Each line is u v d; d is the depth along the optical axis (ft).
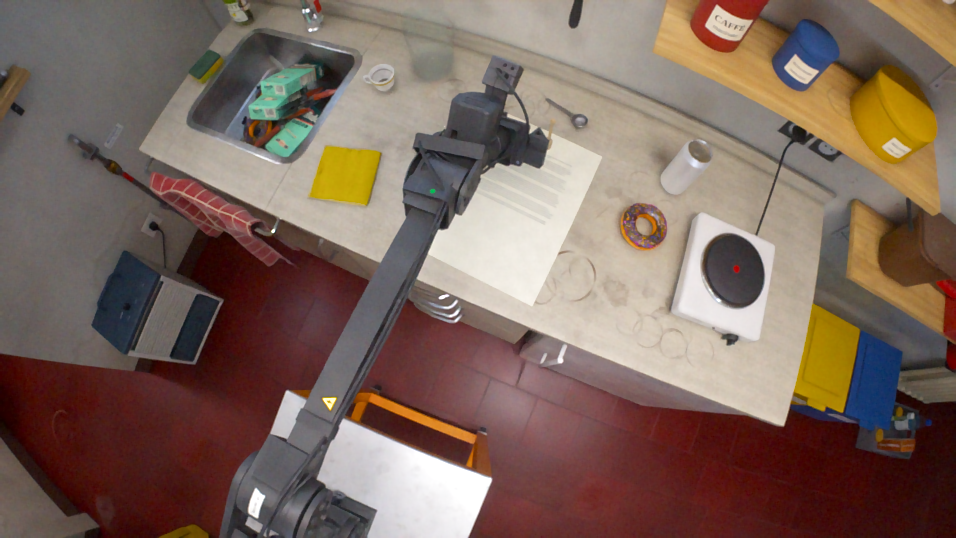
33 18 2.275
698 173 2.746
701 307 2.681
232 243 6.169
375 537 2.603
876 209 2.798
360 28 3.602
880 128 1.666
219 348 5.731
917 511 4.639
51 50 2.604
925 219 2.163
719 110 2.924
